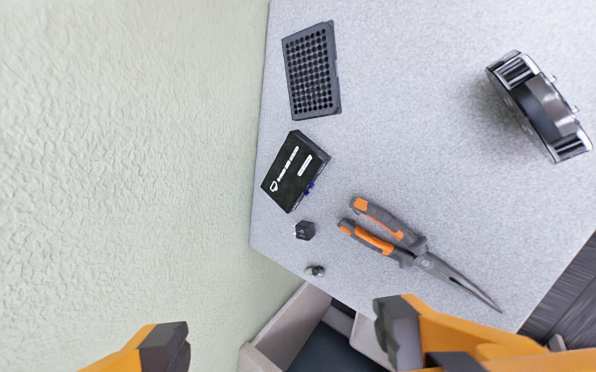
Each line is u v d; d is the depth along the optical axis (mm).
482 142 298
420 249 354
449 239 348
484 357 57
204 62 349
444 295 372
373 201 395
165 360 76
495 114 285
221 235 511
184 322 91
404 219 375
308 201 466
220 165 442
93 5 235
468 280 345
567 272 971
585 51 236
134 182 325
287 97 431
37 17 210
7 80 208
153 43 288
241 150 474
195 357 586
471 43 280
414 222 368
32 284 271
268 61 433
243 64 407
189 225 429
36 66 219
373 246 389
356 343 1354
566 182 267
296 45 391
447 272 349
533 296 311
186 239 435
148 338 81
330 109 381
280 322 953
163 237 393
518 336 61
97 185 290
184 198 401
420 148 337
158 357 76
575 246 277
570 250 280
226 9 349
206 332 588
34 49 214
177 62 318
